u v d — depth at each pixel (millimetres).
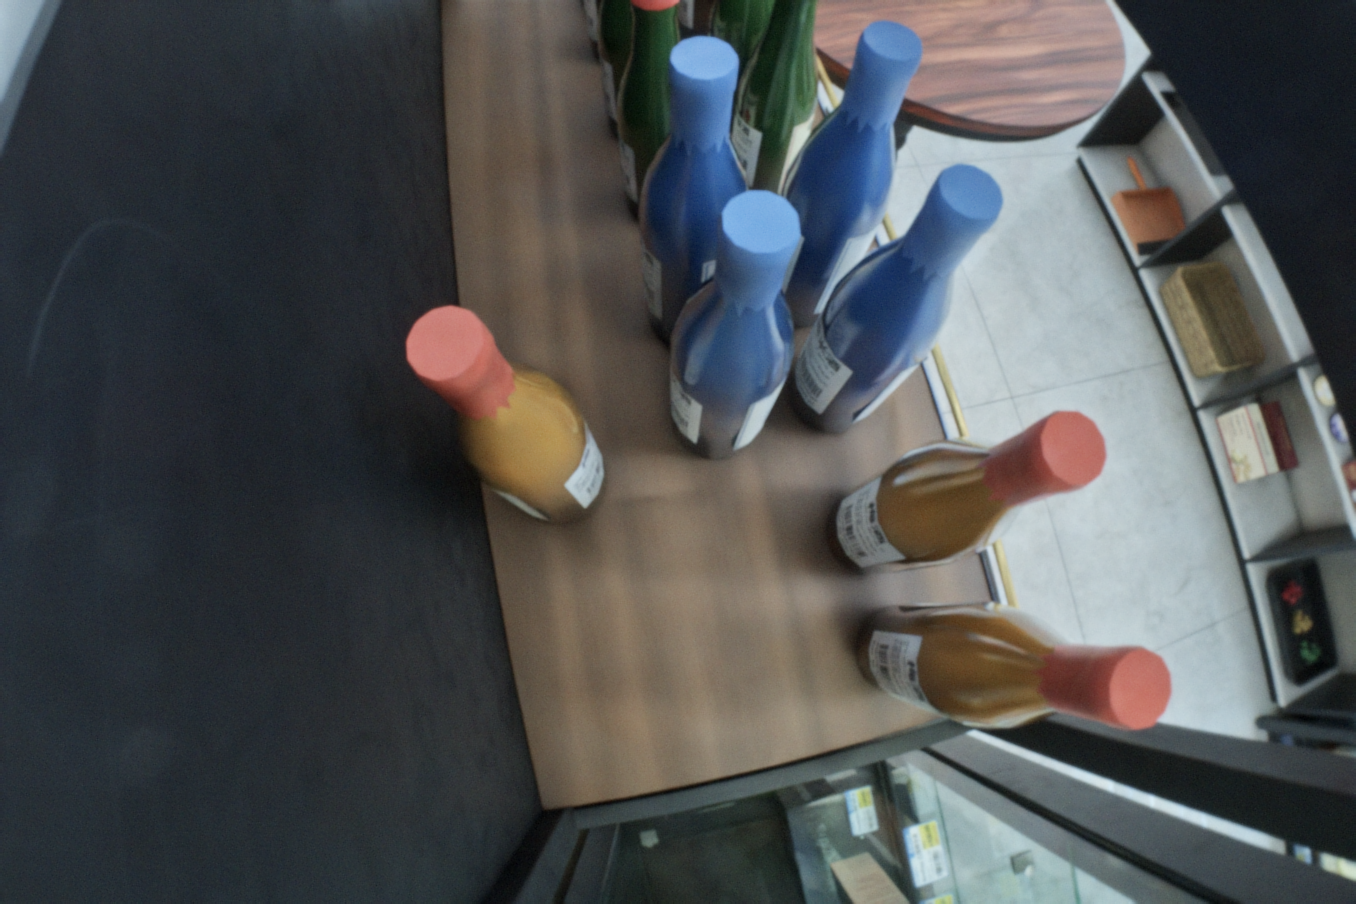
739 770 424
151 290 146
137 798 103
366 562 255
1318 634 1359
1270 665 1413
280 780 155
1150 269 1679
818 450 489
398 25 444
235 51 198
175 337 155
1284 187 161
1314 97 140
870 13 670
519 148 567
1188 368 1590
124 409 130
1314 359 1154
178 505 145
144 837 101
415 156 453
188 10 166
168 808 111
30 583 92
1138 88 1525
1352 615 1293
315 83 275
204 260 173
